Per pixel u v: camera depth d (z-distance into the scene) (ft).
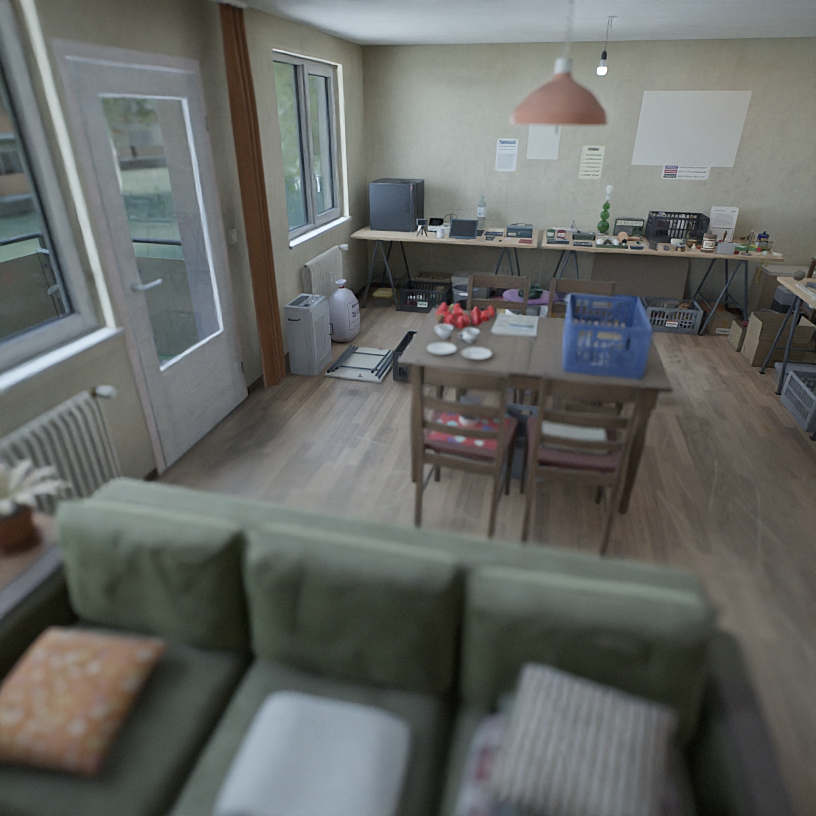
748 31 14.245
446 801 4.275
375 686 4.984
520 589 4.368
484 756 4.181
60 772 4.249
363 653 4.730
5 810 4.104
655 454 10.914
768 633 7.149
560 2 10.754
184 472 10.268
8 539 5.823
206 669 5.122
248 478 10.112
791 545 8.620
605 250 16.205
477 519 9.127
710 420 12.149
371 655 4.695
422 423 8.011
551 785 3.332
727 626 7.243
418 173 19.098
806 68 15.443
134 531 5.017
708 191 17.329
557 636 4.212
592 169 17.800
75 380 8.091
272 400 12.866
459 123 18.100
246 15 11.279
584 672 4.265
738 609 7.494
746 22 12.887
